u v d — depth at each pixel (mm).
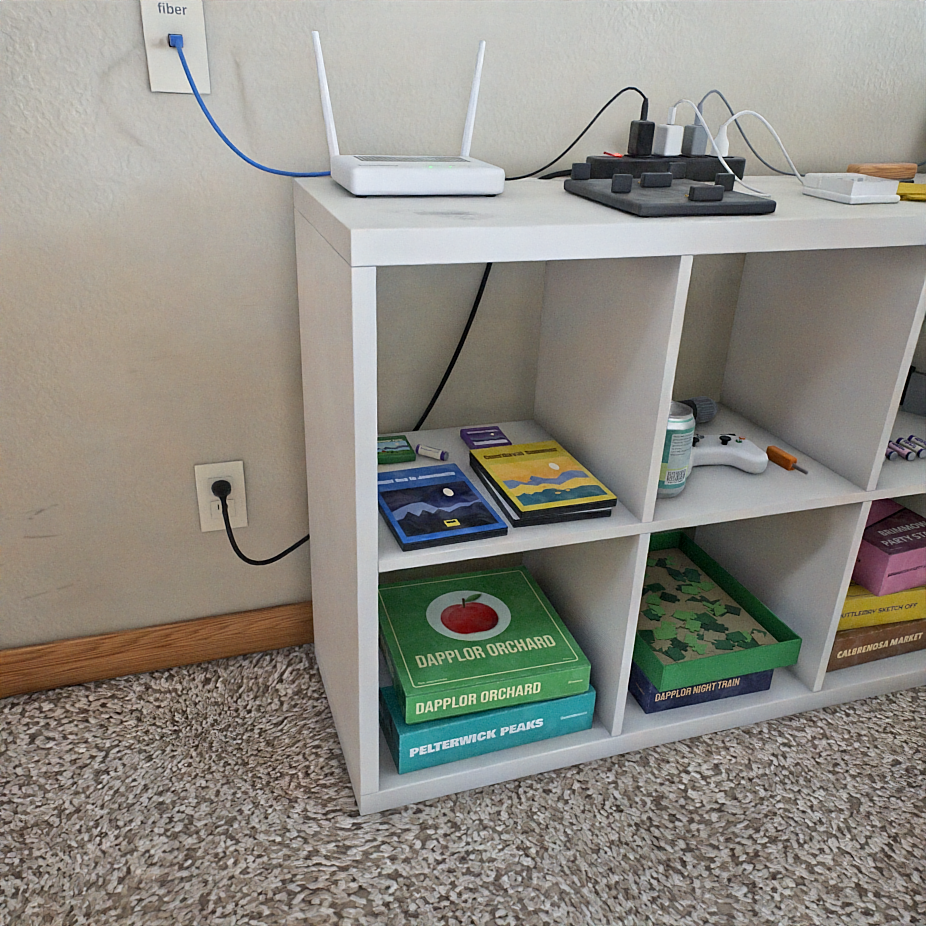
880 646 1435
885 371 1158
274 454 1319
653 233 930
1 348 1132
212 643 1412
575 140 1173
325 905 1035
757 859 1121
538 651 1229
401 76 1152
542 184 1170
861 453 1214
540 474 1158
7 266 1095
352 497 964
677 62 1269
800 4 1295
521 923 1024
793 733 1334
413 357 1327
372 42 1123
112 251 1126
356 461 928
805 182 1163
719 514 1140
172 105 1079
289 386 1281
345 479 994
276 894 1045
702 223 945
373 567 993
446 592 1354
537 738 1237
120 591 1331
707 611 1415
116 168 1088
